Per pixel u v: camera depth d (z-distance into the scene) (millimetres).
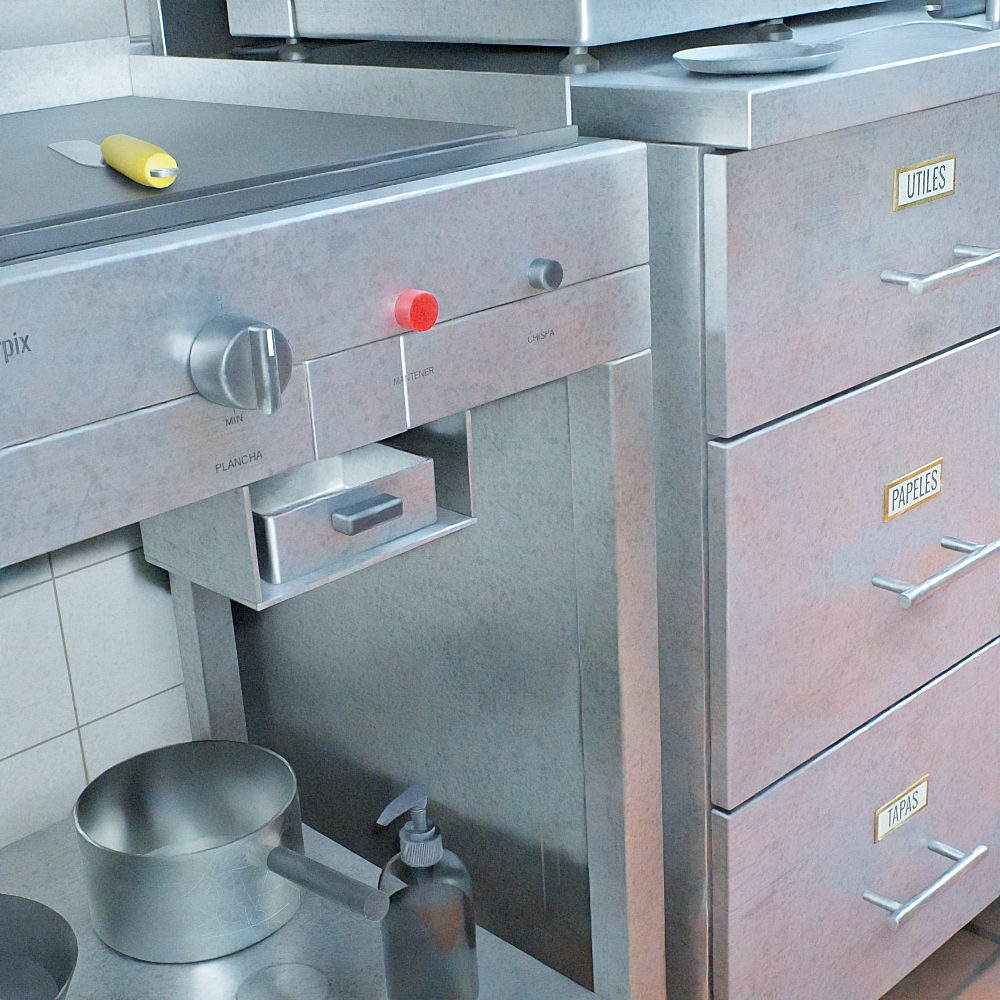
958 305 1195
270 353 763
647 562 1065
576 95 1037
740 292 1006
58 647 1440
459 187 875
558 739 1240
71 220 808
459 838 1378
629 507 1039
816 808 1210
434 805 1391
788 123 970
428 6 1131
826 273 1067
